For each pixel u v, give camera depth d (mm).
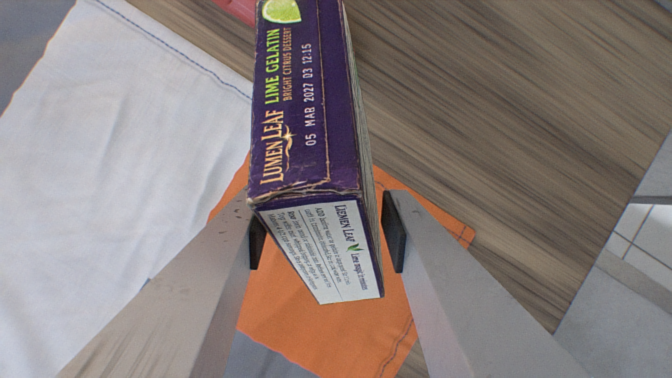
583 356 1139
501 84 272
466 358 68
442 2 268
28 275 241
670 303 1161
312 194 104
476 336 73
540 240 276
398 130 265
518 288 274
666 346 1165
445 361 77
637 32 282
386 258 264
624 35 281
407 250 112
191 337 69
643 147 283
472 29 270
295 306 257
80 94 244
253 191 105
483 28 271
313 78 118
